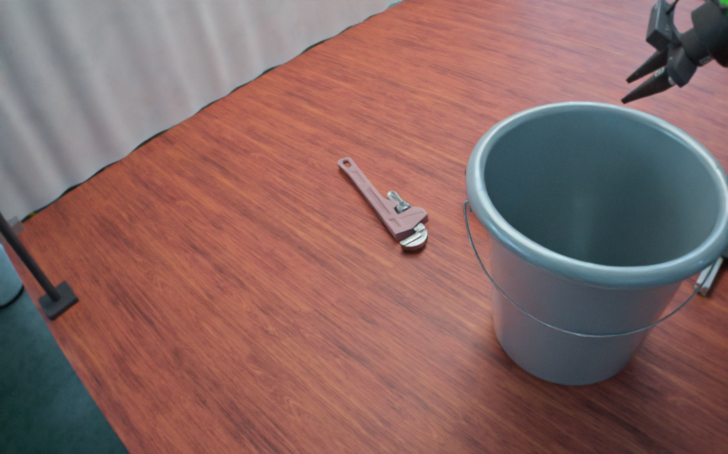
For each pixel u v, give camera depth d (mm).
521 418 637
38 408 1513
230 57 1266
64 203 1062
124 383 732
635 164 640
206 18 1161
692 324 694
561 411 635
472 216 899
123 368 752
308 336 763
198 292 845
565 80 1178
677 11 1412
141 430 676
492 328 738
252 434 661
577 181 696
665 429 595
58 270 917
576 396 647
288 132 1141
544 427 624
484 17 1459
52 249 961
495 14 1468
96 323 819
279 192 1001
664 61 797
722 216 478
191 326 797
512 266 547
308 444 645
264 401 694
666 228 627
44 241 981
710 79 1136
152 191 1051
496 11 1483
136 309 832
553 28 1375
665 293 503
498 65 1253
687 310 712
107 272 900
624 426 608
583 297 501
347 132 1115
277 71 1351
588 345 565
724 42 655
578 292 499
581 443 602
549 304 536
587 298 501
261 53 1334
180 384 724
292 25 1349
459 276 811
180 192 1037
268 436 657
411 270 831
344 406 678
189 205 1005
